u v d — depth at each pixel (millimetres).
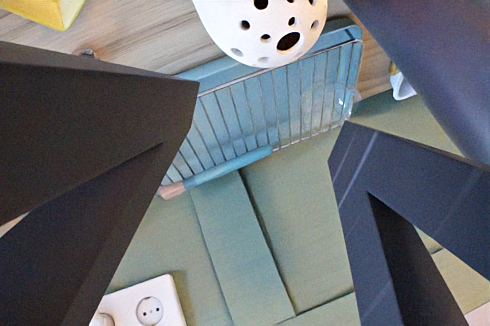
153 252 477
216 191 494
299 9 176
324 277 429
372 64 424
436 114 212
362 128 59
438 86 198
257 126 450
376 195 51
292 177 496
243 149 463
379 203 53
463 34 182
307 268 438
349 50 371
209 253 465
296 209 475
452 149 477
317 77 404
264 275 433
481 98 174
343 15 334
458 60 184
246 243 455
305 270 437
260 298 421
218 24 188
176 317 414
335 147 69
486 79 172
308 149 512
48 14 214
